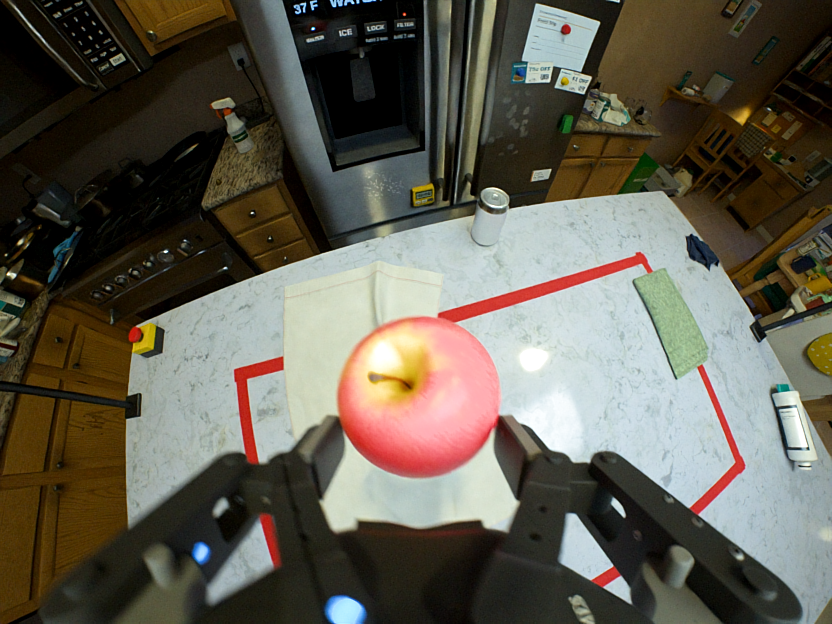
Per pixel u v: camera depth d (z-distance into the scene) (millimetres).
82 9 236
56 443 526
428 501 378
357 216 814
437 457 86
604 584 280
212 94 776
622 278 550
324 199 709
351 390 98
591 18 357
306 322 520
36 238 588
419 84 480
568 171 1149
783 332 601
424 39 385
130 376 465
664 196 702
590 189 1325
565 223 622
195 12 383
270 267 1140
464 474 395
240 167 779
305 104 446
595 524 57
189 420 429
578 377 459
